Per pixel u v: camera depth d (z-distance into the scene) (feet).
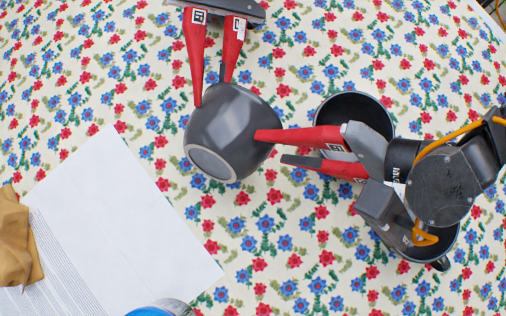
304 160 1.586
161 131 2.047
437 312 1.818
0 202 1.849
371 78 2.114
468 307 1.817
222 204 1.959
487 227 1.917
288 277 1.876
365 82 2.108
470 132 1.022
